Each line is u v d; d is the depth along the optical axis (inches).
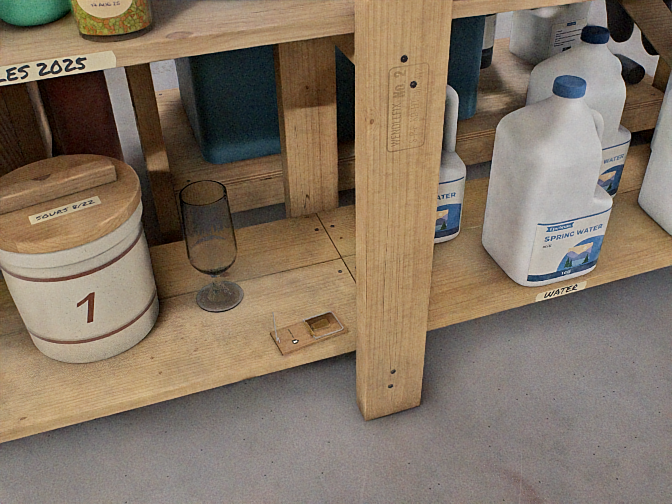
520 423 38.60
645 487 35.06
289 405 40.05
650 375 41.19
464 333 44.49
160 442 38.09
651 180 44.64
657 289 47.49
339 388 41.01
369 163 28.63
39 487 35.85
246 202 52.47
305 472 36.36
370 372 36.53
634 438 37.54
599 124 37.45
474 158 57.41
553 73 42.79
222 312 39.05
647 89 61.89
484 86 62.93
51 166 35.76
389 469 36.40
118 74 80.23
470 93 56.11
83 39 24.78
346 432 38.41
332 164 45.23
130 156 64.29
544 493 34.98
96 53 23.86
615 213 46.10
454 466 36.44
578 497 34.73
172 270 42.23
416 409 39.60
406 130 28.28
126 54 24.25
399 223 31.10
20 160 44.69
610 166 44.93
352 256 42.94
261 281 41.18
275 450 37.53
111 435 38.53
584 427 38.25
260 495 35.30
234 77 48.61
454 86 55.18
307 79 41.09
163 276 41.78
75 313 33.61
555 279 40.02
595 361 42.23
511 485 35.42
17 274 32.46
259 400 40.39
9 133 43.43
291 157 43.88
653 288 47.59
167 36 24.75
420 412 39.42
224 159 52.15
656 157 43.77
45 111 62.15
